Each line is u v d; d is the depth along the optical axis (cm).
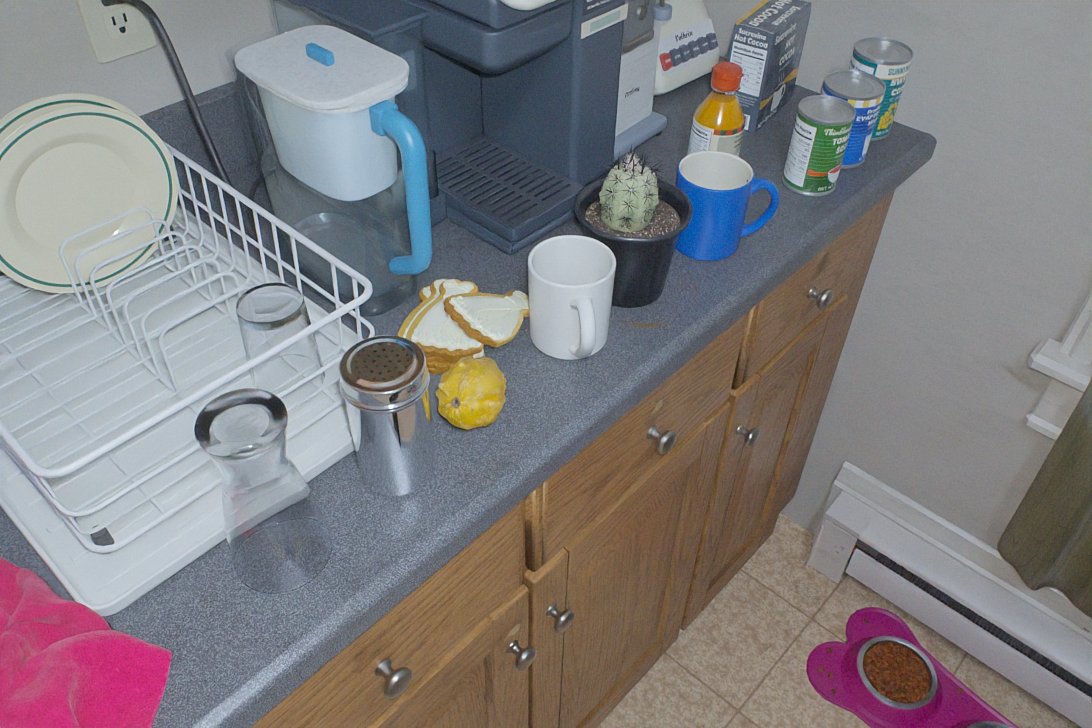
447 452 79.8
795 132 108.2
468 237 103.6
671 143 120.0
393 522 74.1
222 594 68.9
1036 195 119.2
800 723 155.9
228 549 71.9
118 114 82.7
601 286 83.1
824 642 167.3
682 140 120.6
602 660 128.1
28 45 90.7
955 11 114.5
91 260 88.6
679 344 91.0
